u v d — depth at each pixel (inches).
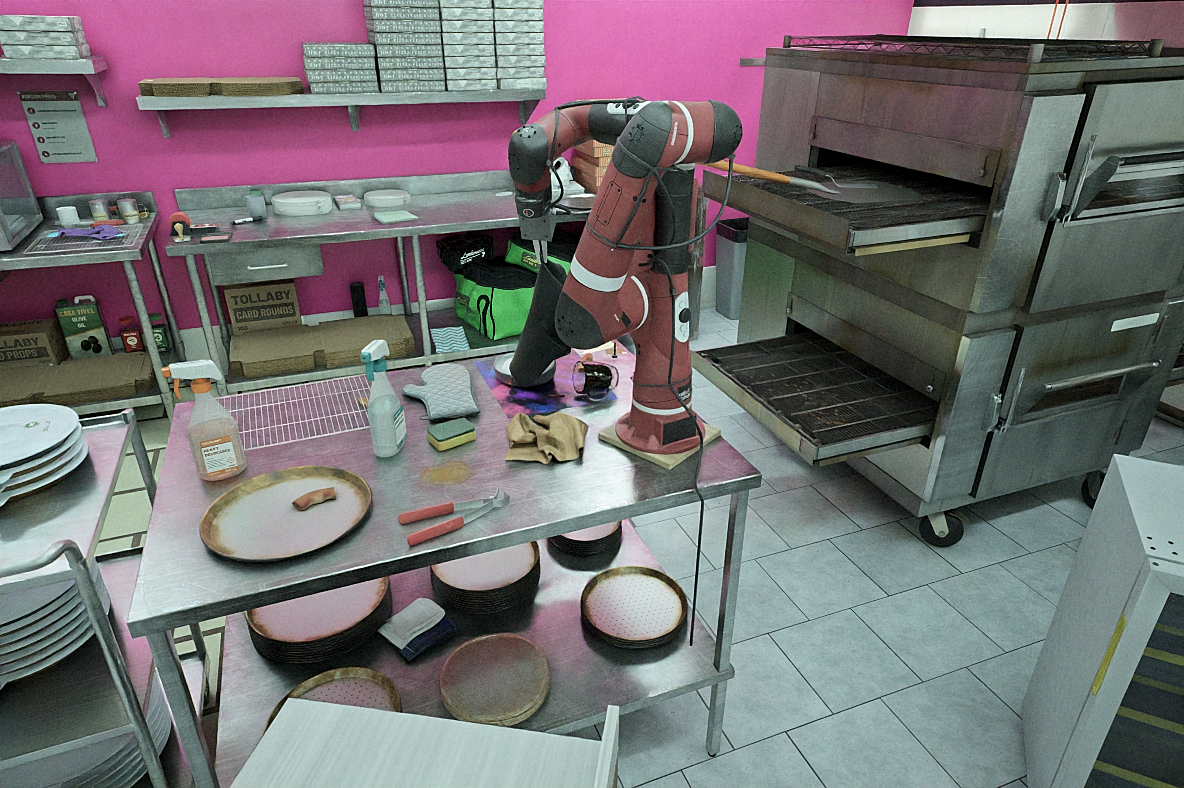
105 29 130.51
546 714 69.07
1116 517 65.61
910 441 98.89
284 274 132.25
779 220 92.19
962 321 91.52
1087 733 63.36
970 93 85.64
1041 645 93.96
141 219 138.84
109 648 54.12
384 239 162.09
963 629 96.16
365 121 151.00
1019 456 104.77
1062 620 75.51
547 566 87.37
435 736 41.75
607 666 74.10
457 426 67.89
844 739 81.54
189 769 71.46
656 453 64.94
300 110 146.04
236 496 59.92
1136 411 110.37
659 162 49.16
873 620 97.37
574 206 151.09
